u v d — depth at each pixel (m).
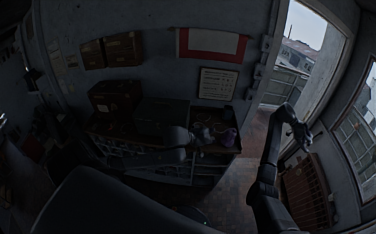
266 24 0.551
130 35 0.553
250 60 0.729
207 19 0.586
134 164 0.401
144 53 0.744
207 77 0.835
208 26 0.615
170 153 0.407
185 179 1.197
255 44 0.652
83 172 0.091
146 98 0.821
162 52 0.740
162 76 0.860
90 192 0.077
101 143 0.889
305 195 0.827
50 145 0.770
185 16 0.580
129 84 0.786
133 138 0.776
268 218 0.209
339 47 0.510
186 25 0.618
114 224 0.063
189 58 0.762
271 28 0.561
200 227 0.075
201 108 1.017
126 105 0.767
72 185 0.075
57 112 0.999
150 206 0.083
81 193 0.073
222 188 1.400
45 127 0.924
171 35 0.663
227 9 0.532
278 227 0.158
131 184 1.339
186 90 0.929
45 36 0.484
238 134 0.816
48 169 0.100
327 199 0.535
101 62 0.657
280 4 0.434
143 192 1.288
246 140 1.996
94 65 0.668
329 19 0.360
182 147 0.431
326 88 0.771
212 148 0.763
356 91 0.453
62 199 0.060
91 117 0.850
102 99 0.743
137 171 1.199
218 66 0.784
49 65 0.707
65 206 0.056
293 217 0.850
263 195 0.314
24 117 0.728
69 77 0.853
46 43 0.537
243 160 1.711
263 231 0.189
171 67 0.811
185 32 0.584
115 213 0.070
